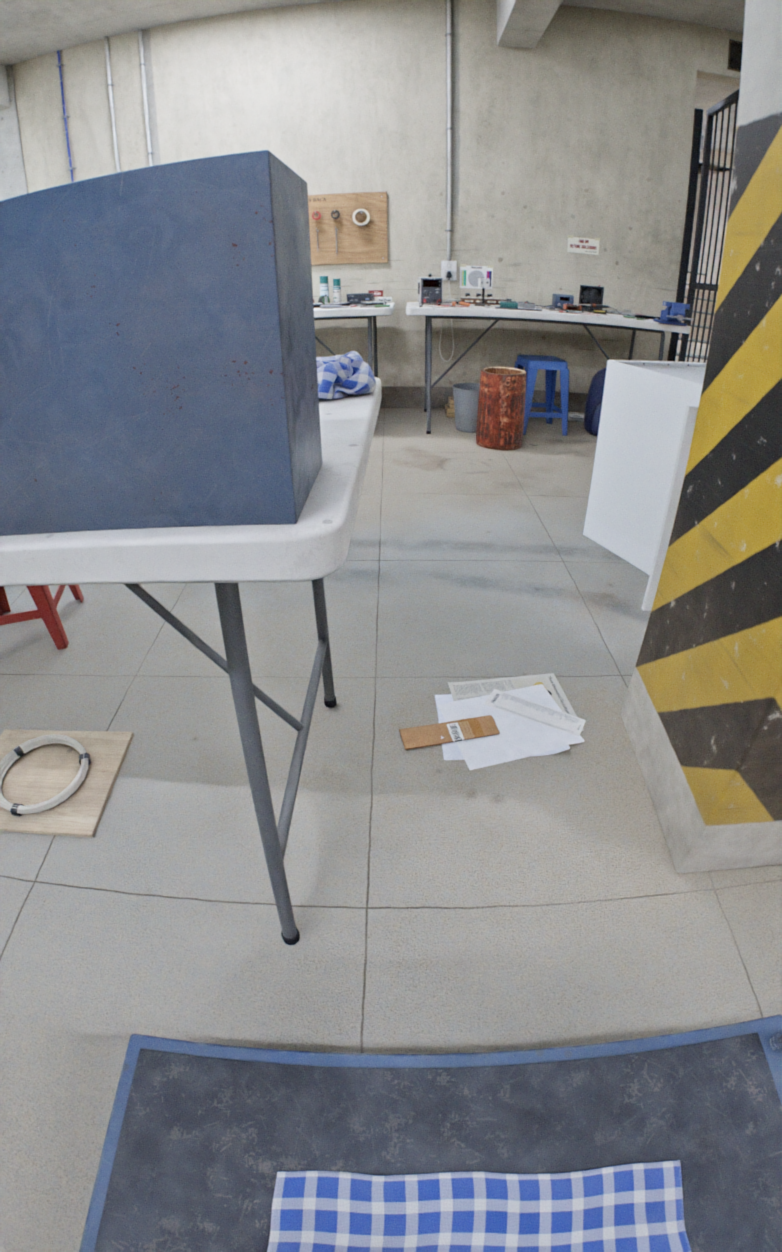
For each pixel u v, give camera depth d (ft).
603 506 6.522
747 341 2.337
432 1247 1.376
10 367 1.199
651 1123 1.654
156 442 1.312
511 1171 1.577
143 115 9.015
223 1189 1.538
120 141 9.324
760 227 2.048
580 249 10.327
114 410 1.266
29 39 7.272
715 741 2.812
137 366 1.203
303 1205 1.503
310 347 1.516
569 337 11.476
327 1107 1.799
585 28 7.610
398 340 11.833
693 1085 1.744
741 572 2.581
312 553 1.416
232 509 1.410
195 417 1.273
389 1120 1.756
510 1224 1.425
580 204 9.778
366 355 12.072
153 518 1.434
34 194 0.963
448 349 11.877
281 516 1.415
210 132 9.283
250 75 8.580
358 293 10.559
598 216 9.878
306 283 1.406
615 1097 1.756
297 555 1.408
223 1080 1.874
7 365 1.196
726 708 2.715
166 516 1.429
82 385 1.229
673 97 8.188
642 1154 1.566
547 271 10.686
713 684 2.864
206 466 1.345
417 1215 1.471
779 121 1.708
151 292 1.103
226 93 8.798
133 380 1.222
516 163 9.422
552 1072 1.866
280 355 1.183
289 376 1.268
